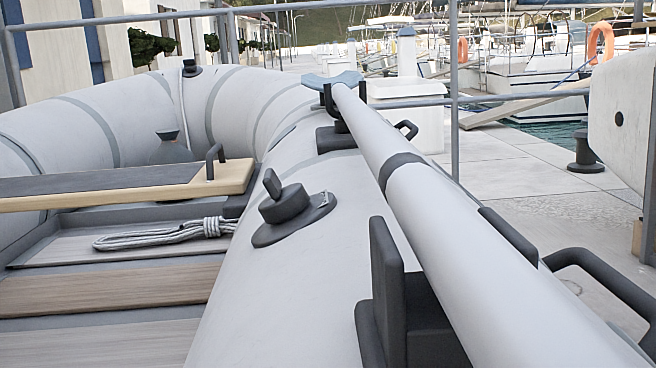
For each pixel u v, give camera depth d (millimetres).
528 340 124
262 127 1705
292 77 1914
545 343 120
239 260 532
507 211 2897
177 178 934
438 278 184
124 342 947
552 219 2724
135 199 885
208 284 1162
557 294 144
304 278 375
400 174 288
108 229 1633
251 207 729
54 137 1649
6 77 2745
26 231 1457
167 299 1104
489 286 152
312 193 581
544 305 135
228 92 2002
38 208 882
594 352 114
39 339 976
